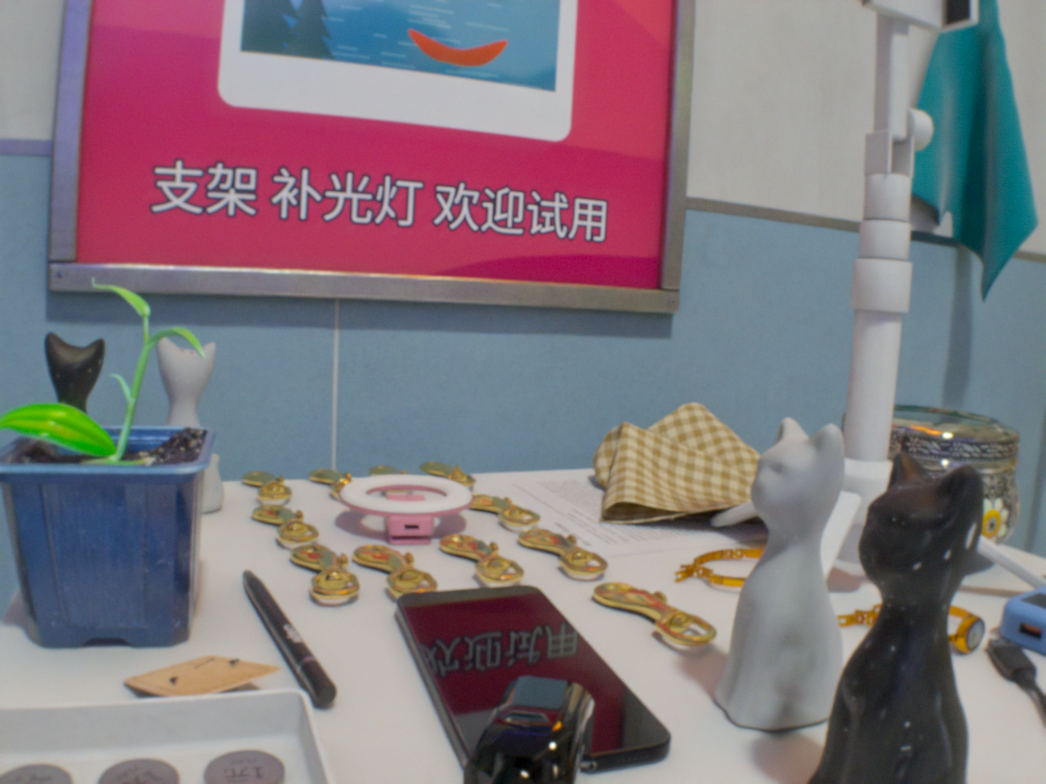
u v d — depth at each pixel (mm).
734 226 789
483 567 423
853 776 210
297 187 618
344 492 491
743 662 283
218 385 620
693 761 257
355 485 506
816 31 801
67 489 286
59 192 539
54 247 543
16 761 215
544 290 700
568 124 700
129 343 589
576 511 564
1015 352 999
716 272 788
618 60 710
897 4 370
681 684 313
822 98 815
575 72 696
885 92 386
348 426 666
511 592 379
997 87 822
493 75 667
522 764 185
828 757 224
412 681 305
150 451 357
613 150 721
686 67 725
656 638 357
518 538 483
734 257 794
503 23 664
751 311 811
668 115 734
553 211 706
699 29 746
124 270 565
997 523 435
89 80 544
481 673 297
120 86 554
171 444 359
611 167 722
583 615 380
